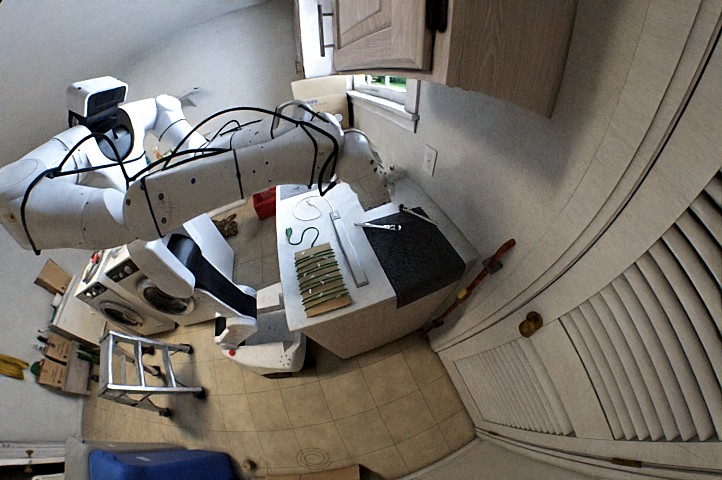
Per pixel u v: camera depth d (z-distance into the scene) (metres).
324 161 0.302
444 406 0.881
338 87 1.086
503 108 0.312
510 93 0.159
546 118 0.223
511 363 0.483
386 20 0.135
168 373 0.611
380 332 0.812
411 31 0.112
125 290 0.589
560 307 0.295
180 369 0.845
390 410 0.896
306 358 1.029
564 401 0.223
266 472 0.485
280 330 0.974
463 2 0.066
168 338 0.993
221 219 1.955
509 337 0.489
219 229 1.815
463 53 0.113
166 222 0.149
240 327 0.651
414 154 0.772
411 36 0.117
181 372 0.831
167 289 0.347
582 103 0.131
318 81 0.992
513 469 0.249
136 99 0.564
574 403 0.187
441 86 0.458
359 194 0.435
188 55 0.670
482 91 0.152
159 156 1.162
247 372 0.993
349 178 0.334
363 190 0.381
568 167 0.221
